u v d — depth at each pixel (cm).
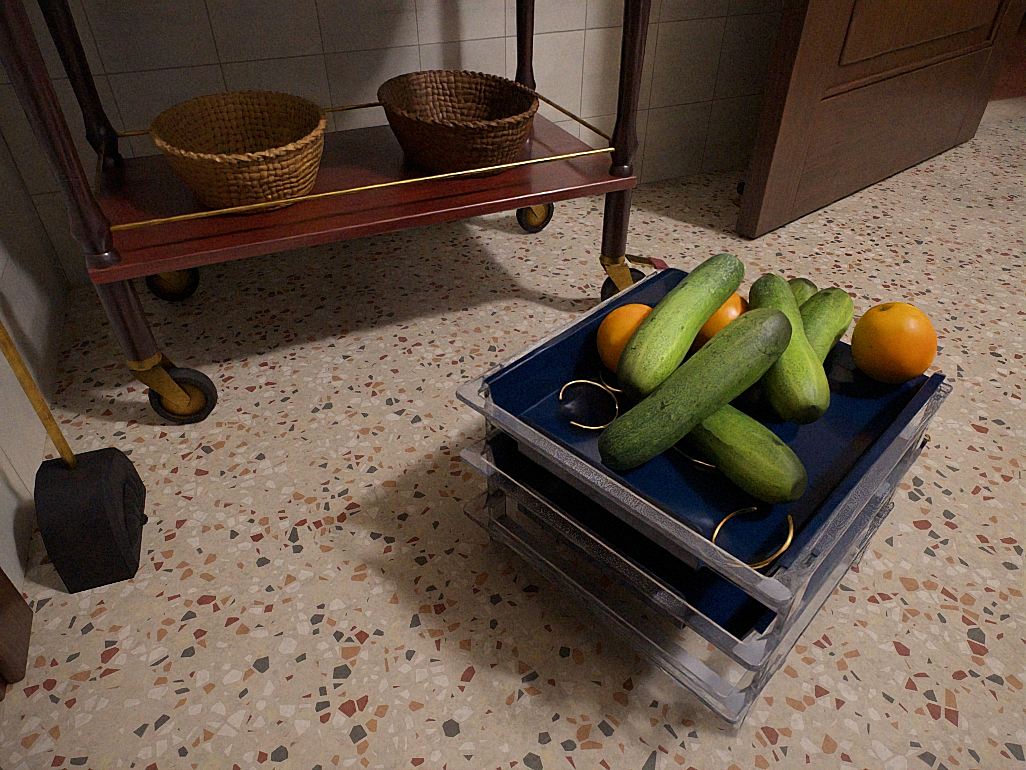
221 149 89.4
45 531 59.9
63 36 80.0
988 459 77.0
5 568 61.3
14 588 58.7
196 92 100.1
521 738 52.8
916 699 55.2
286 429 81.2
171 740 52.7
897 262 114.2
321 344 95.3
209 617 61.2
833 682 56.3
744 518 48.1
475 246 119.0
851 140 124.4
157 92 98.1
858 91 117.6
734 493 50.0
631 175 86.9
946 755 51.8
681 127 137.5
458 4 107.7
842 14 103.5
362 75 107.9
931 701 55.1
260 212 78.0
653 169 140.5
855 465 48.4
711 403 48.4
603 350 58.4
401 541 68.0
